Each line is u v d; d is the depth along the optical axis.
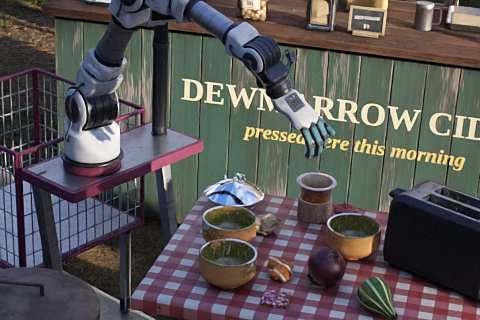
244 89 4.108
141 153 2.994
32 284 2.661
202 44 4.095
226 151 4.235
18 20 7.087
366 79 3.966
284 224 2.549
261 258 2.389
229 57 4.072
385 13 3.930
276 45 2.361
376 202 4.155
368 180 4.127
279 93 2.366
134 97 4.244
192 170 4.308
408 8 4.364
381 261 2.402
